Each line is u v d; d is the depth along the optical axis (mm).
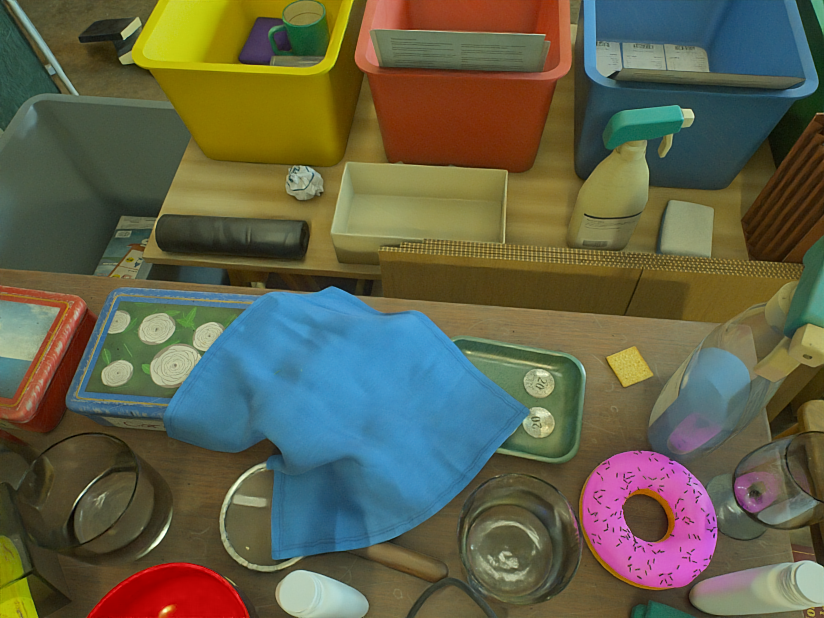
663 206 928
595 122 841
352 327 520
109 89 1936
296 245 864
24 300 548
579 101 946
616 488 463
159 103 1219
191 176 995
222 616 450
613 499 459
